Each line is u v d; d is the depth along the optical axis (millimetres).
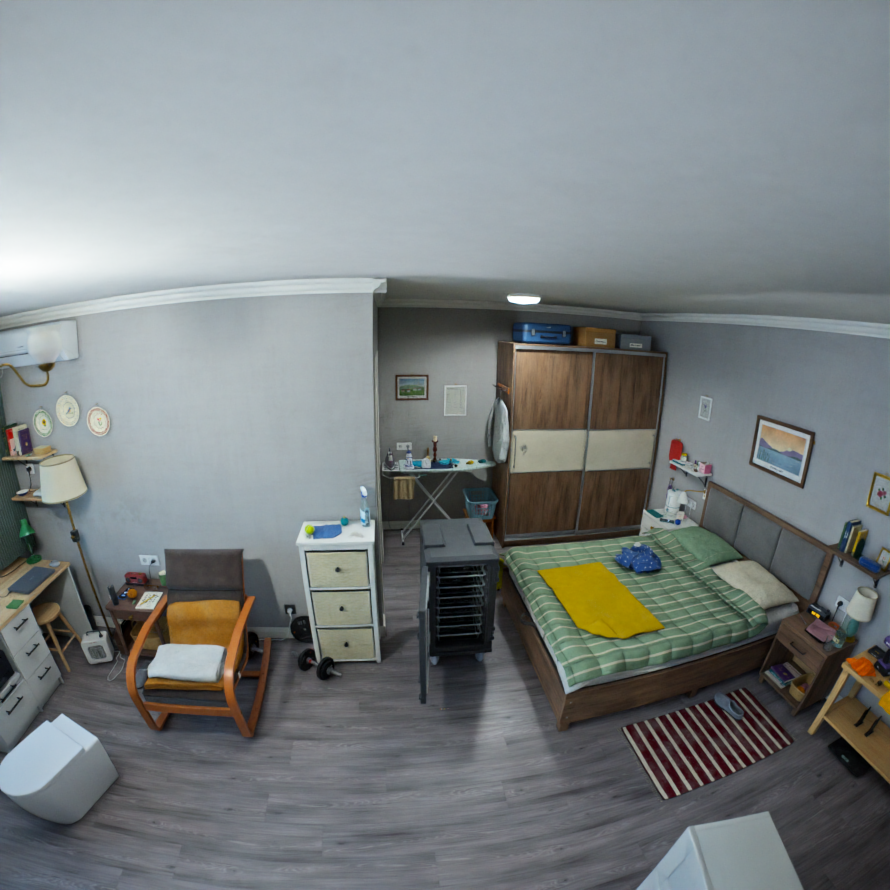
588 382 4367
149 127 413
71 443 2473
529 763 2109
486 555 2666
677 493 4097
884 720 1659
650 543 3568
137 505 2679
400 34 307
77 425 2450
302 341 2576
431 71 379
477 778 2019
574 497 4713
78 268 1202
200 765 1888
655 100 390
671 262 1435
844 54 204
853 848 1133
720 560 3128
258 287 2399
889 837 1102
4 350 2026
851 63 211
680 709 2388
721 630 2337
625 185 715
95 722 1959
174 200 737
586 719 2409
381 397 4675
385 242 1411
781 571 2758
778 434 2901
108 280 1588
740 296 2057
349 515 2935
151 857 1270
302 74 366
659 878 1091
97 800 1461
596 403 4410
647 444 4640
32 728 1731
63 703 2011
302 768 2007
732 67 285
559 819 1732
